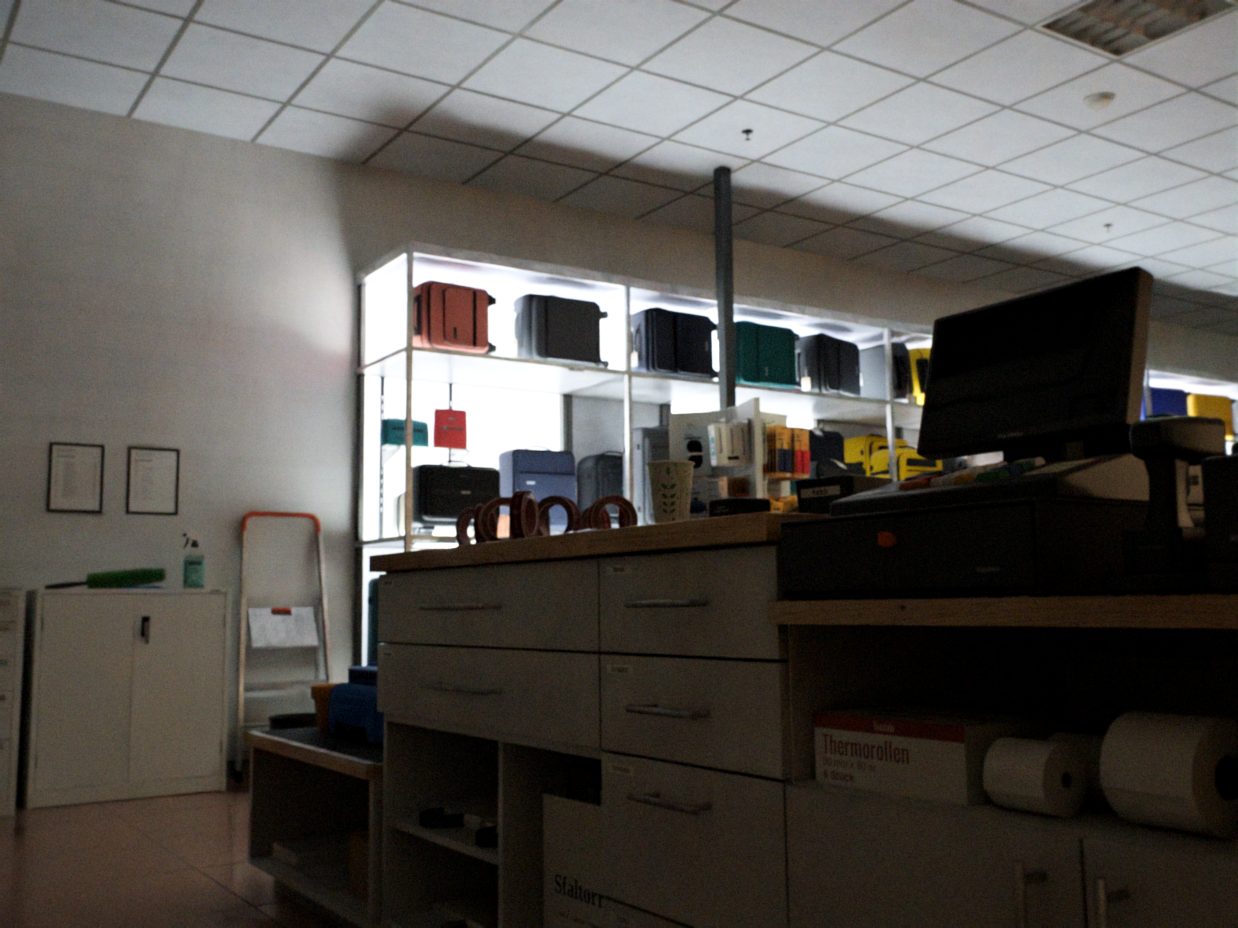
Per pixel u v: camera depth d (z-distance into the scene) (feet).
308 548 20.304
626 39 16.986
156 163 19.606
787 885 5.180
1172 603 3.701
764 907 5.281
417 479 19.498
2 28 16.480
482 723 7.589
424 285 19.716
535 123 19.887
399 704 8.675
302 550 20.244
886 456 25.597
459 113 19.447
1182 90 18.984
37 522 18.077
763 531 5.323
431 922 8.650
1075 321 5.053
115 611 17.208
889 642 5.660
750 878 5.369
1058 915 4.052
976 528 4.364
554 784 7.719
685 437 18.671
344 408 20.919
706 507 18.388
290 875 10.553
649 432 22.055
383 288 21.493
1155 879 3.771
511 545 7.262
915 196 23.706
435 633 8.238
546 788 7.685
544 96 18.841
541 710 6.985
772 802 5.274
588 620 6.613
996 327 5.413
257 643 19.283
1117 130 20.553
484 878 9.296
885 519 4.739
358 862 9.700
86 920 10.416
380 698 8.971
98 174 19.093
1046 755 4.287
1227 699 5.529
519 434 22.701
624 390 22.973
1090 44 17.468
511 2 15.910
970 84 18.631
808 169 22.164
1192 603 3.648
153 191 19.532
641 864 6.070
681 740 5.848
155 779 17.264
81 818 15.578
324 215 21.098
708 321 22.722
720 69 17.977
